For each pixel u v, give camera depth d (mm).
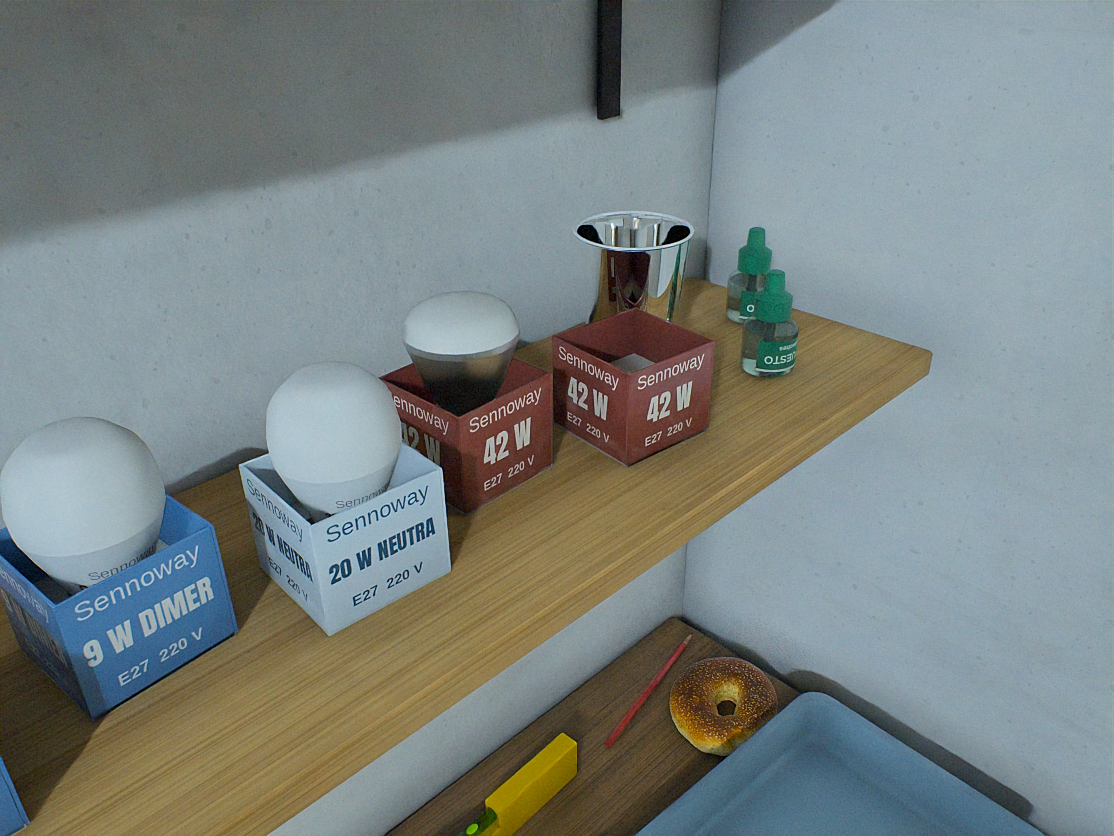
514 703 849
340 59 514
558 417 583
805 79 696
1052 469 667
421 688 395
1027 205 616
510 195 636
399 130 556
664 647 953
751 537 904
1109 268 594
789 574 886
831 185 711
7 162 417
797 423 585
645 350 601
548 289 695
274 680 401
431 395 549
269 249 522
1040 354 644
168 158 466
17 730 379
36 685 400
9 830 335
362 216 558
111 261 464
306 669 406
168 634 397
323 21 500
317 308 558
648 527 492
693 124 750
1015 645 739
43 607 362
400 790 773
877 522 792
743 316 710
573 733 858
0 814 330
